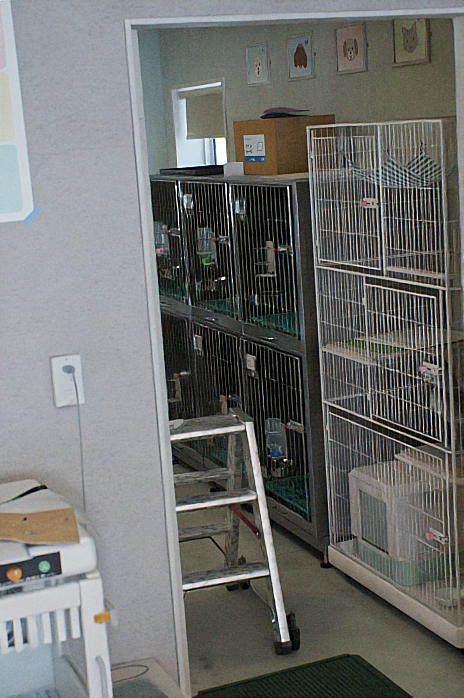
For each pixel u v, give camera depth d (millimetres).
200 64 6889
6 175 2756
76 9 2765
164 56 7416
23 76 2740
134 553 3019
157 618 3070
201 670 3995
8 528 2362
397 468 4537
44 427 2881
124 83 2834
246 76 6280
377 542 4702
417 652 4016
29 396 2855
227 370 5874
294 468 5132
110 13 2797
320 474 4730
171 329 6391
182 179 5601
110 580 3005
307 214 4543
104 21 2794
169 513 3032
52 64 2762
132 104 2840
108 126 2834
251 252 5153
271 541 4067
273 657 4054
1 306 2798
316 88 5603
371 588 4397
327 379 4680
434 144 4740
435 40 4634
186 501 4067
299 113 5802
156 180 5897
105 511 2973
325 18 3020
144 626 3060
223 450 5879
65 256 2840
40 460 2889
